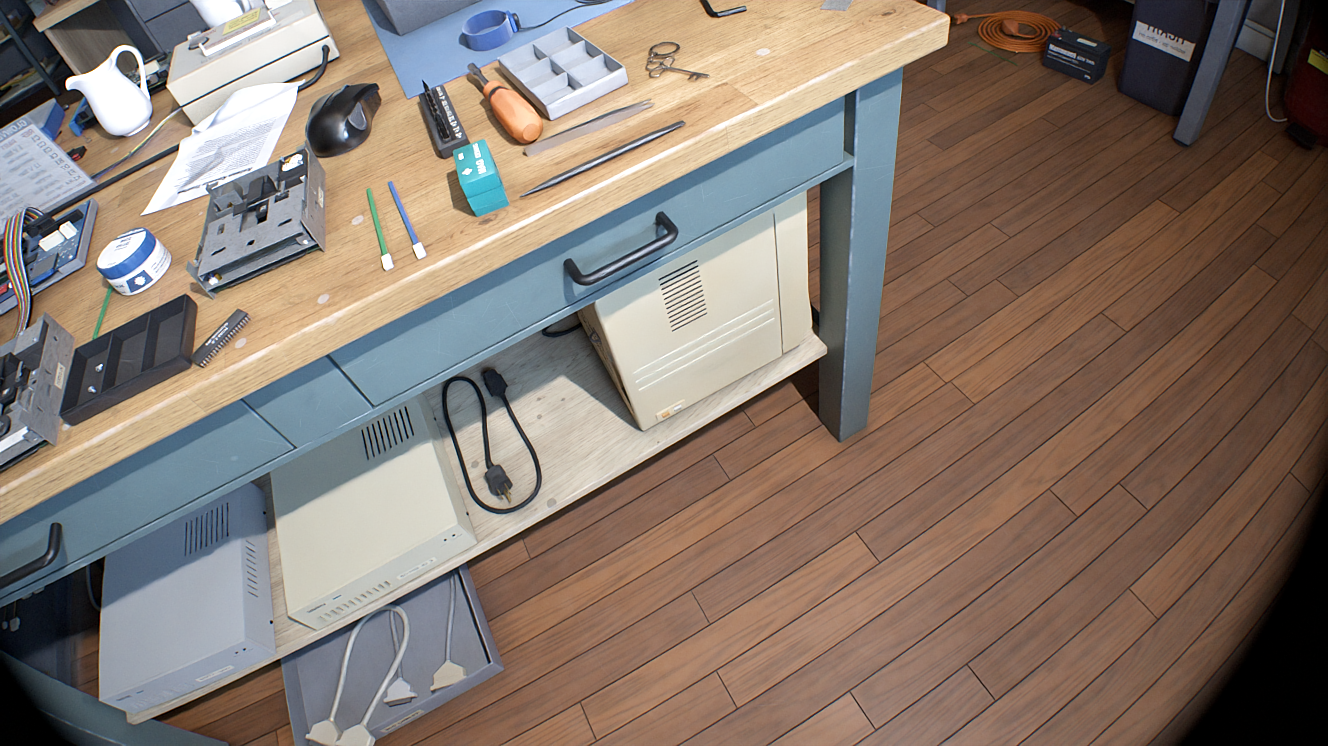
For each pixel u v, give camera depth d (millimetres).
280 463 558
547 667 943
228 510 891
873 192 718
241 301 497
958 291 1258
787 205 754
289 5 803
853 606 913
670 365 842
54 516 477
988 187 1434
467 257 484
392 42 793
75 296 562
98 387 460
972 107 1642
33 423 415
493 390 1014
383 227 523
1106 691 746
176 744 817
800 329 928
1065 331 1140
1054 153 1462
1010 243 1310
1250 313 1061
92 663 1060
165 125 796
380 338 529
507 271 548
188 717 969
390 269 483
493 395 1028
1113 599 824
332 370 526
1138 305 1137
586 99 584
